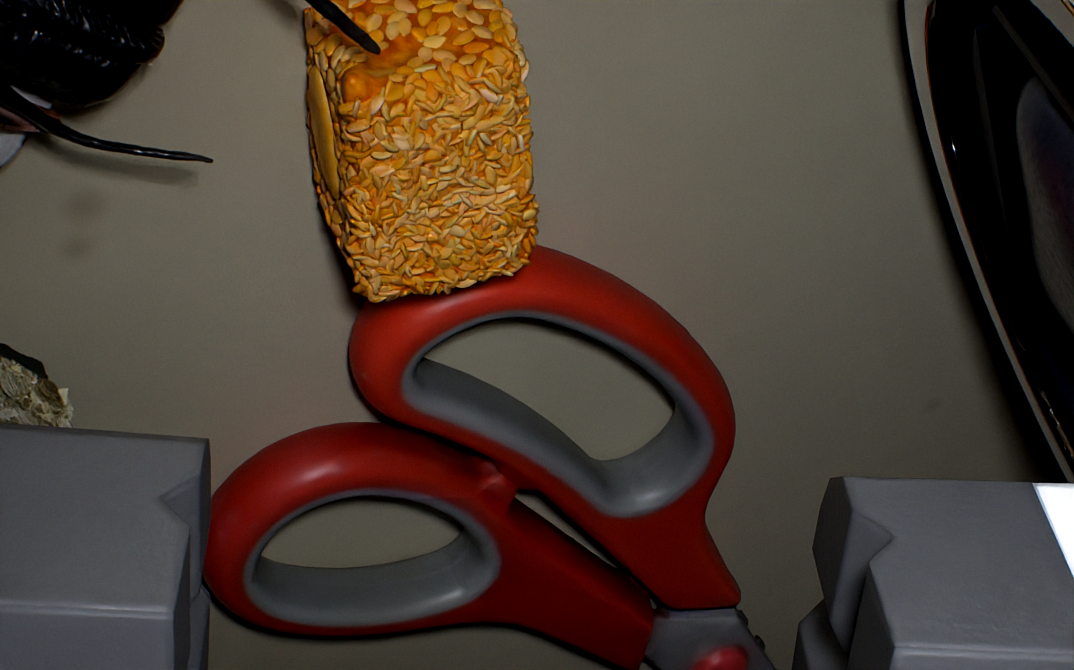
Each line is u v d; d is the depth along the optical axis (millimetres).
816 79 295
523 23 270
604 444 338
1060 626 96
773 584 385
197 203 272
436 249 261
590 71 280
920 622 95
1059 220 244
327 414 310
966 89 271
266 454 305
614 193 298
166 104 259
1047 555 101
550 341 316
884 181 316
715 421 325
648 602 362
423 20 251
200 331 289
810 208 315
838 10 287
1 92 229
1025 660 94
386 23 251
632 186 298
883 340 344
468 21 251
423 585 336
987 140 267
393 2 253
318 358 301
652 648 371
